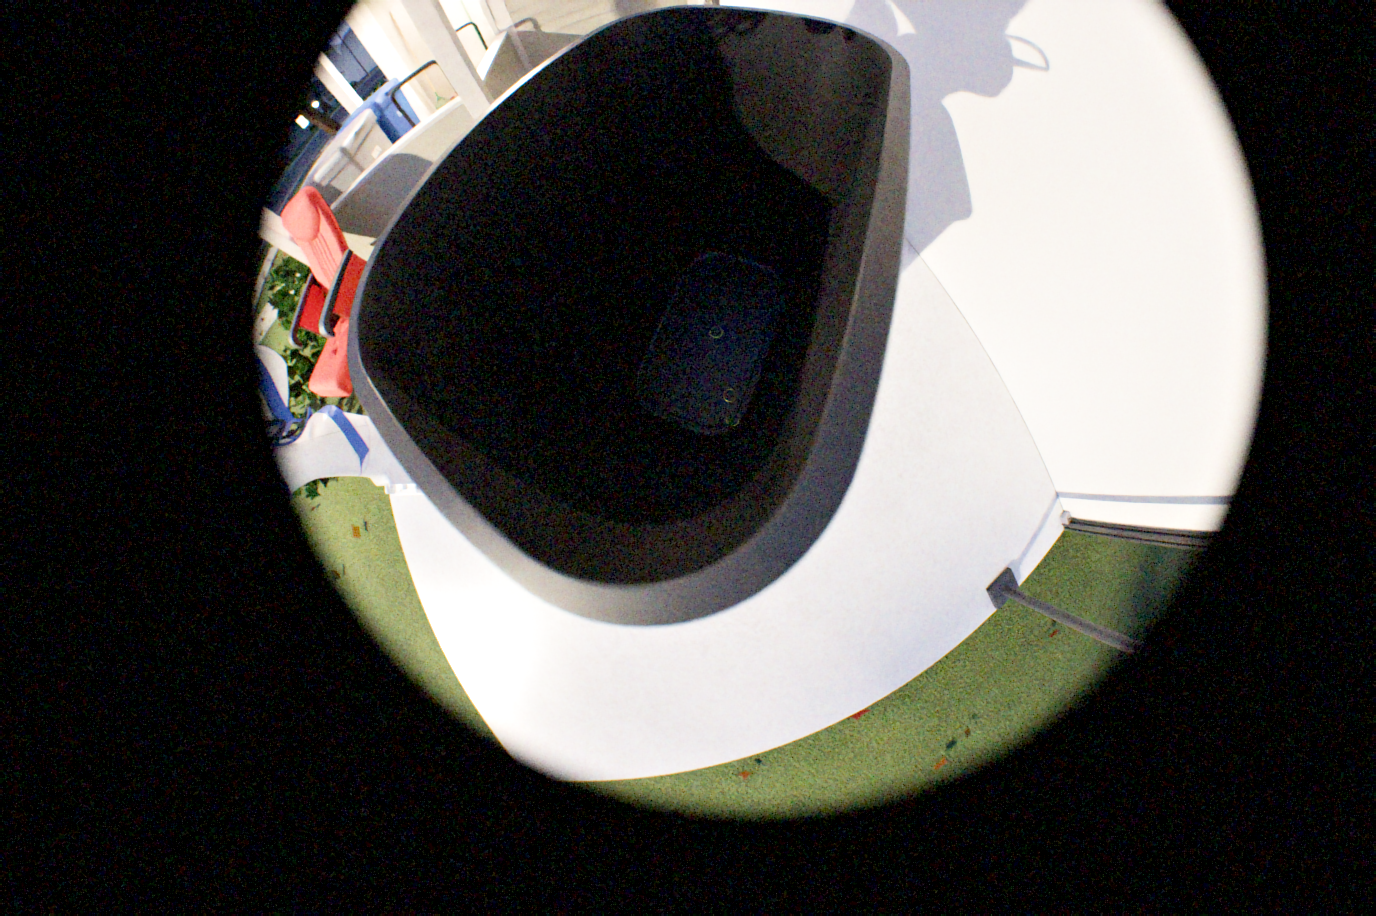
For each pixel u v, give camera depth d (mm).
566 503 87
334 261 637
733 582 53
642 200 332
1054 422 356
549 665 230
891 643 284
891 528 365
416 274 111
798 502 61
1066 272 278
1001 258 374
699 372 442
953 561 336
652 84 246
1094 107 158
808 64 211
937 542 352
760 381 442
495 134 135
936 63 304
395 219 91
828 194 300
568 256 247
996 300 413
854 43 176
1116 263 206
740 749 189
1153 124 109
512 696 177
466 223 139
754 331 469
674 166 348
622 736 181
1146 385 191
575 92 181
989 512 365
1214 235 86
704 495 128
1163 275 152
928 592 318
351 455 182
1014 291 373
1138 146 134
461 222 135
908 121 117
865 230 95
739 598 51
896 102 123
